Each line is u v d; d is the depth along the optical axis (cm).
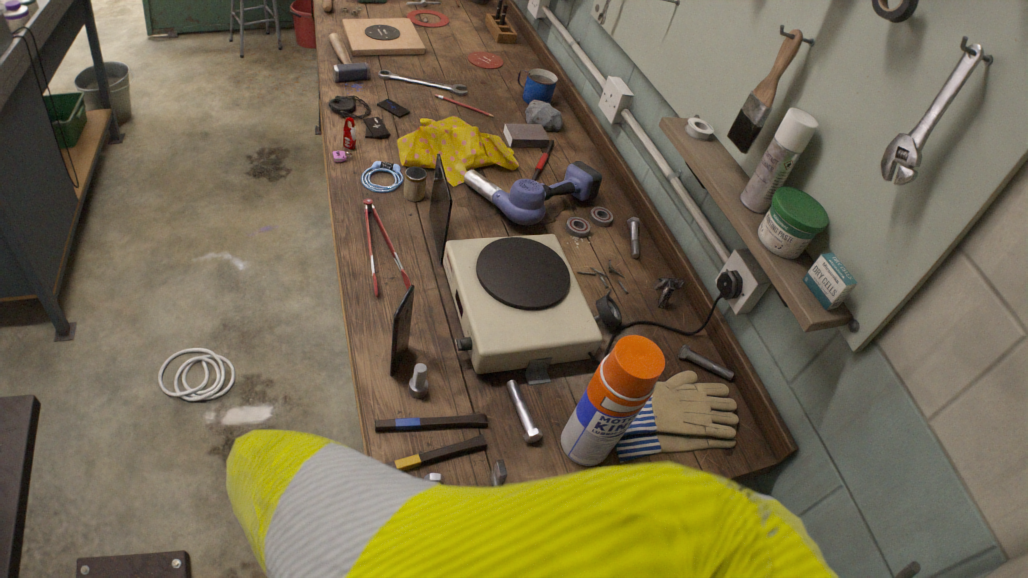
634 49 128.5
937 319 68.6
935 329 69.0
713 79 104.7
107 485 150.1
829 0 76.2
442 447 86.8
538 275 104.4
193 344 189.1
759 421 102.3
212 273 210.5
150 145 250.4
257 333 198.0
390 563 9.8
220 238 222.5
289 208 241.1
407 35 169.7
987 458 61.4
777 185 87.7
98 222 213.8
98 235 209.5
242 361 189.5
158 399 172.8
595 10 142.3
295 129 277.6
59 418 158.5
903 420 74.6
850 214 79.4
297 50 329.7
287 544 12.6
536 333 96.9
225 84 293.5
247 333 197.1
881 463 78.5
